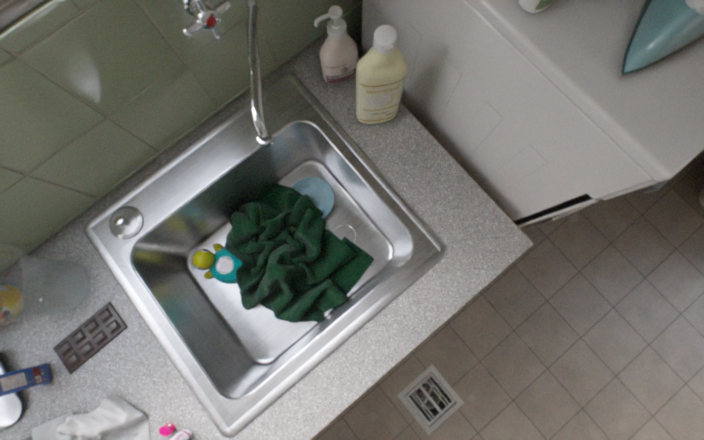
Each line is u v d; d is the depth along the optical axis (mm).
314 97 730
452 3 491
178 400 633
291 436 616
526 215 707
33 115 481
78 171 612
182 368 639
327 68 679
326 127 718
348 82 738
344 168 757
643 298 1508
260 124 447
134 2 452
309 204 851
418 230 674
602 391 1446
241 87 723
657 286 1516
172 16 501
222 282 838
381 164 703
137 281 672
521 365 1474
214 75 646
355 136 715
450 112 683
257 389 630
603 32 433
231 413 624
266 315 841
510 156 619
